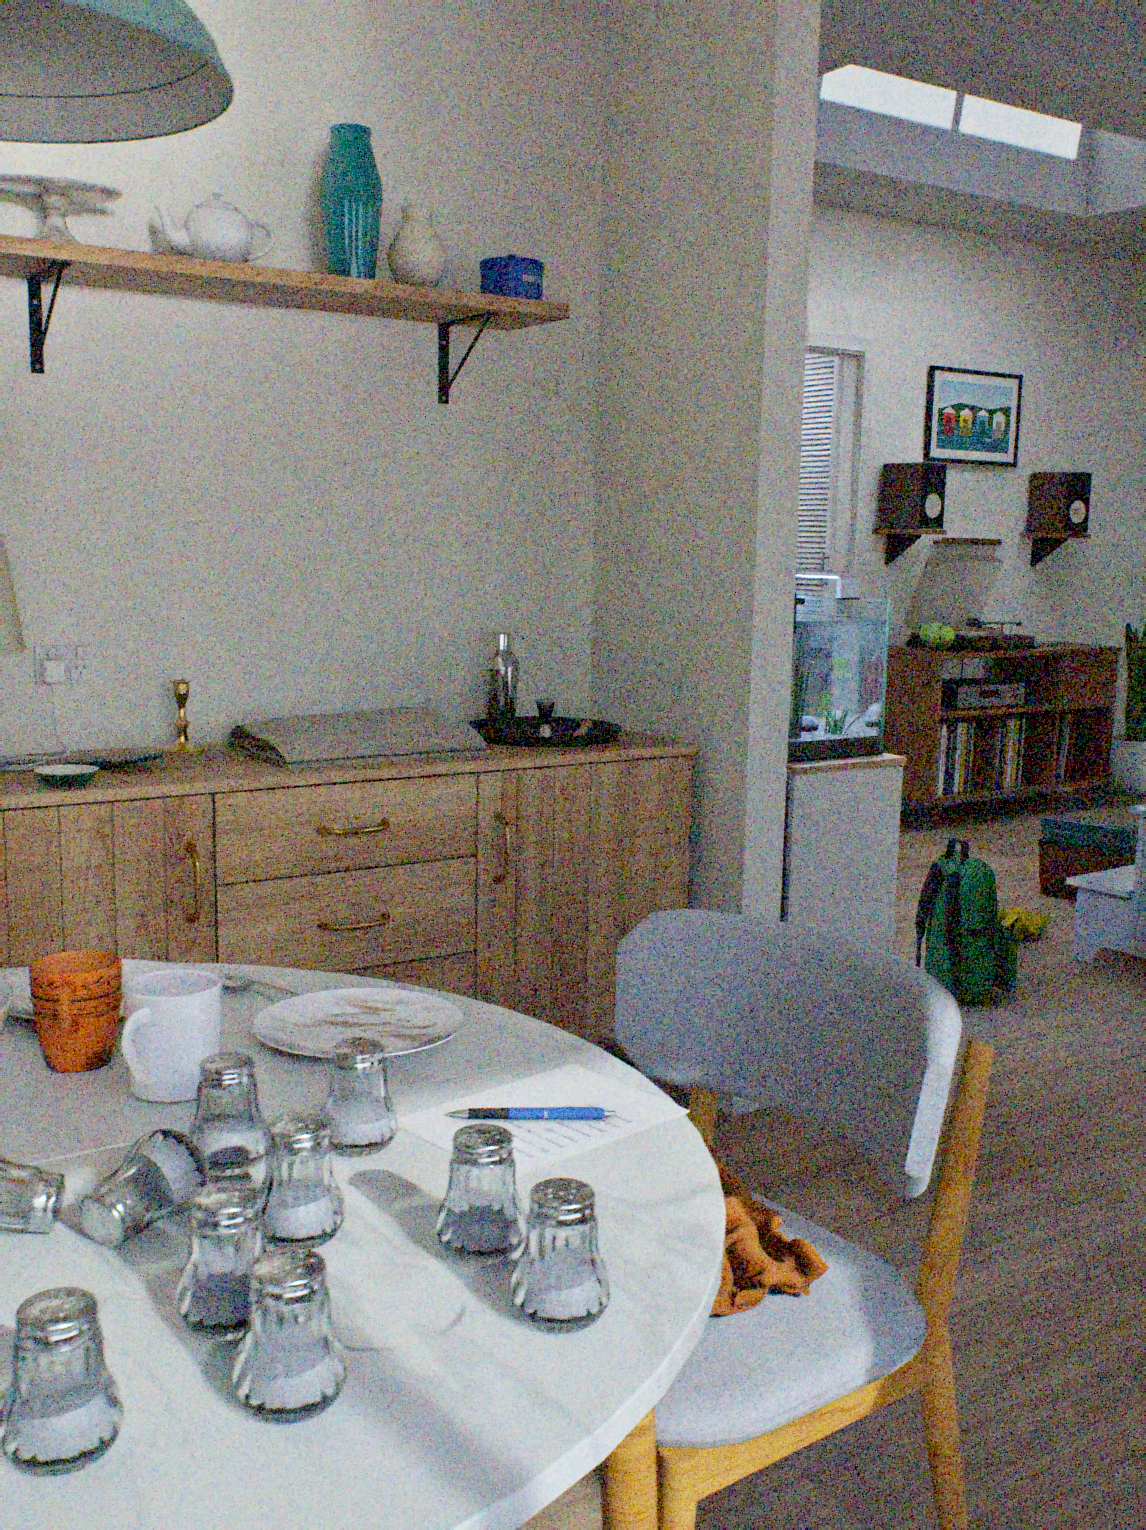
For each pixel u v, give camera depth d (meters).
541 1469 0.768
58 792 2.424
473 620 3.340
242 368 2.964
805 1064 1.636
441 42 3.095
